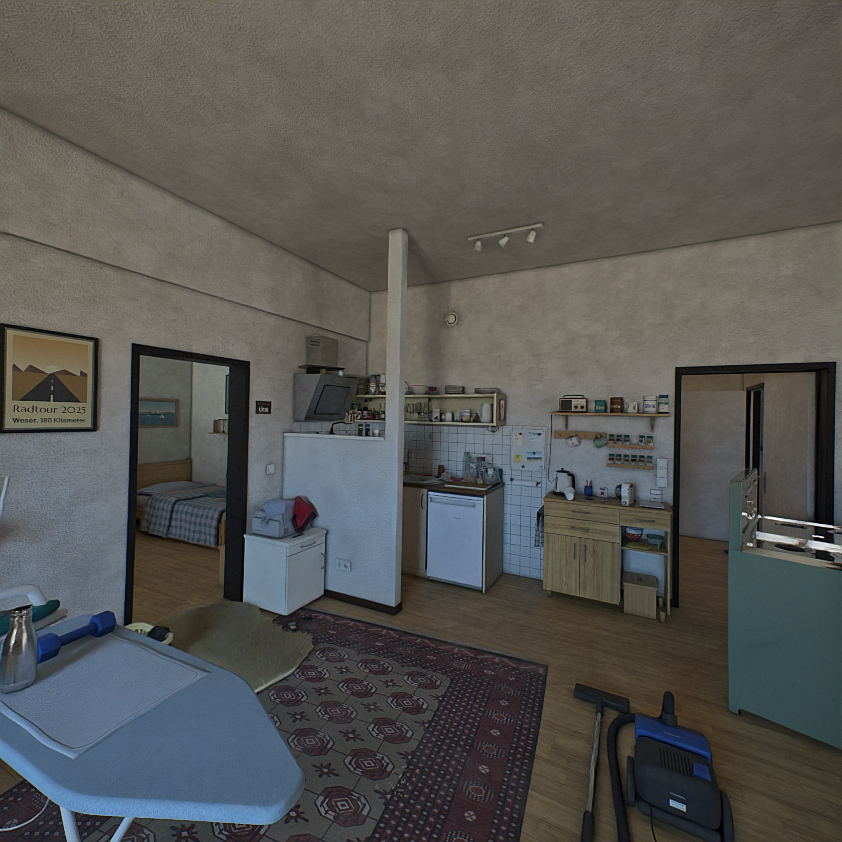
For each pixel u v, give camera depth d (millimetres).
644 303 3678
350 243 3606
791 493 3585
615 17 1571
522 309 4167
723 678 2597
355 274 4393
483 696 2349
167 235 2848
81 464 2456
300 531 3464
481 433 4339
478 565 3719
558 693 2401
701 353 3485
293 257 3880
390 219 3152
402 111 2048
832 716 2044
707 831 1573
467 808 1693
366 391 4921
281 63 1794
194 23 1632
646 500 3653
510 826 1626
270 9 1565
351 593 3475
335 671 2547
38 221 2252
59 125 2238
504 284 4254
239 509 3457
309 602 3416
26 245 2233
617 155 2359
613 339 3786
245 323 3450
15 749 871
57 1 1576
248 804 749
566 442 3960
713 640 3035
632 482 3703
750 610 2245
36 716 958
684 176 2556
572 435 3854
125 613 2675
